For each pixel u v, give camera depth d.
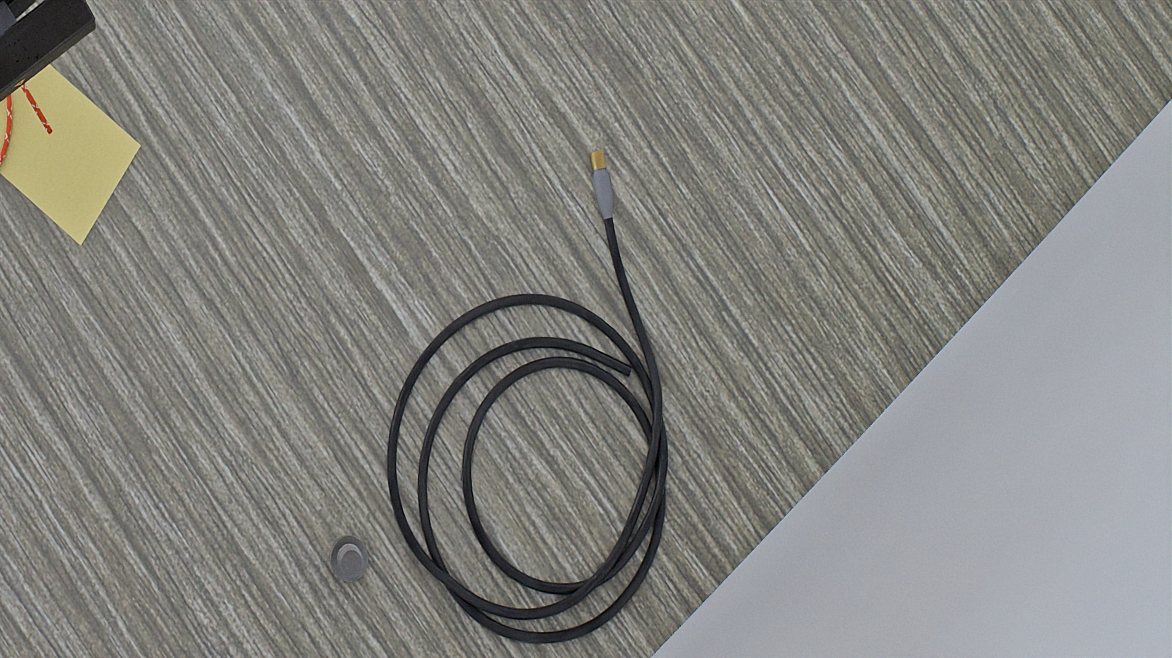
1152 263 1.394
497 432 1.709
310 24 1.756
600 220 1.731
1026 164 1.733
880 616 1.272
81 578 1.697
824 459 1.702
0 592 1.697
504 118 1.744
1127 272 1.429
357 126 1.744
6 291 1.730
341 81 1.750
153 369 1.720
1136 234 1.489
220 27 1.757
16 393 1.718
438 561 1.688
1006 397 1.433
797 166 1.735
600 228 1.730
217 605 1.693
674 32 1.752
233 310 1.725
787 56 1.748
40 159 1.743
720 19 1.753
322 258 1.730
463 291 1.725
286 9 1.758
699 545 1.694
